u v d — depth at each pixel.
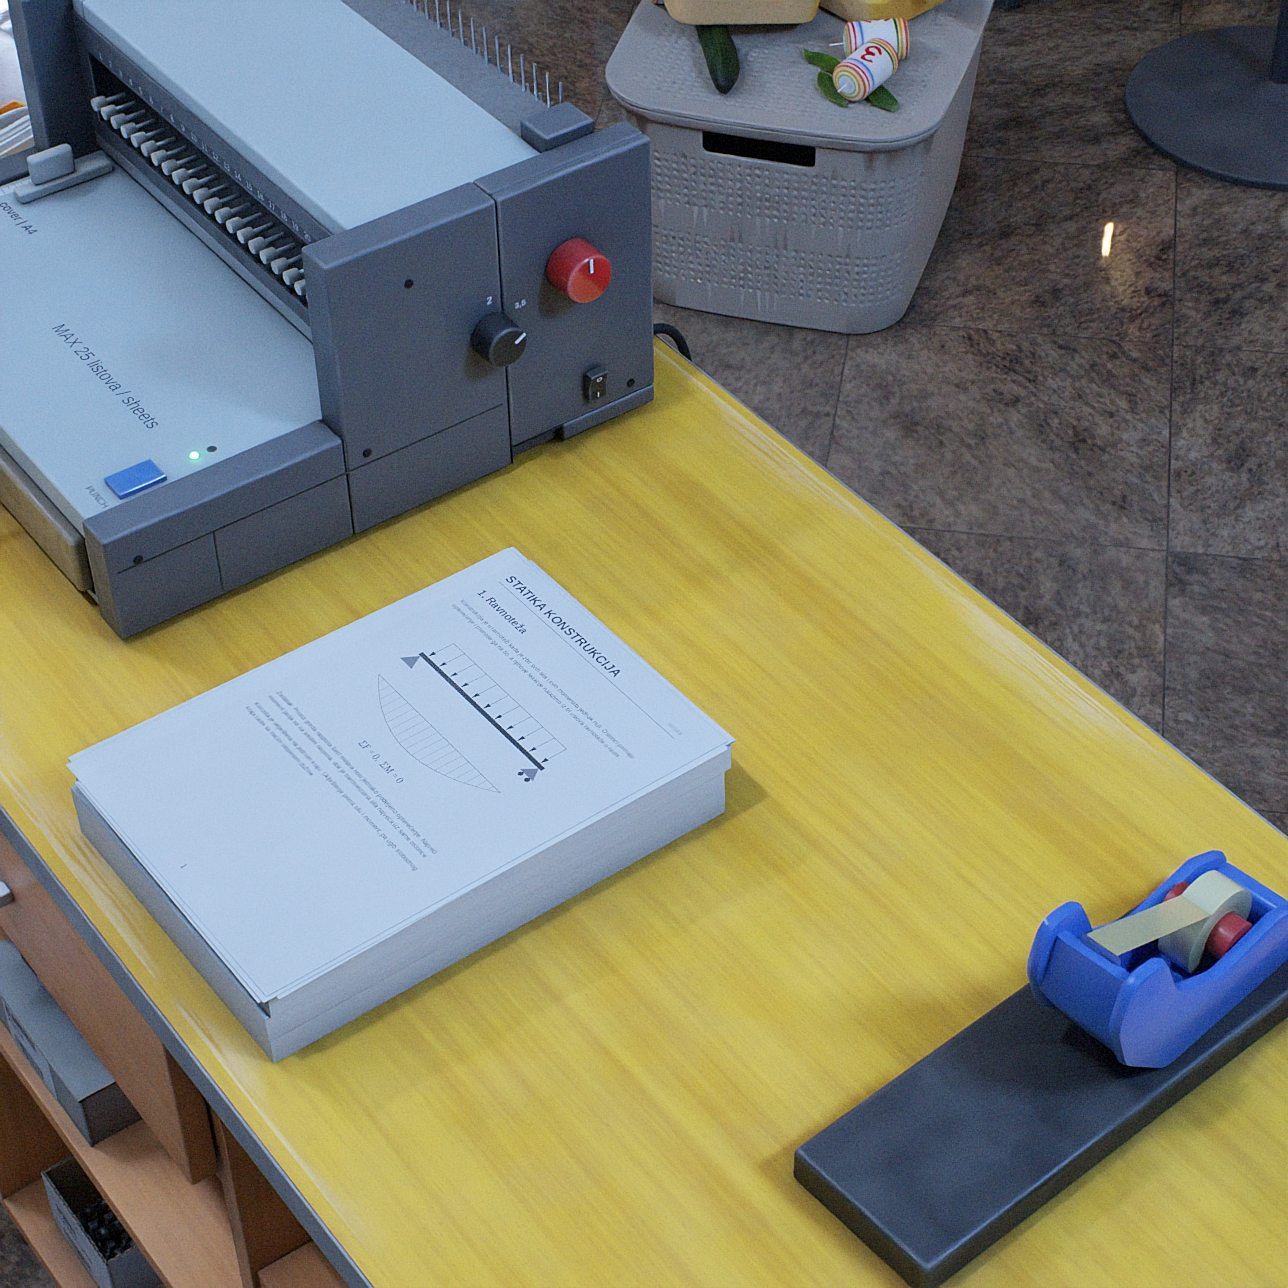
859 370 3.318
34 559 1.695
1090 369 3.314
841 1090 1.378
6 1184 2.302
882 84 3.242
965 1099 1.343
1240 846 1.500
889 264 3.296
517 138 1.668
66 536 1.623
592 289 1.668
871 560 1.685
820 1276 1.295
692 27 3.347
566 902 1.476
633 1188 1.334
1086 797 1.530
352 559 1.691
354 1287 1.317
